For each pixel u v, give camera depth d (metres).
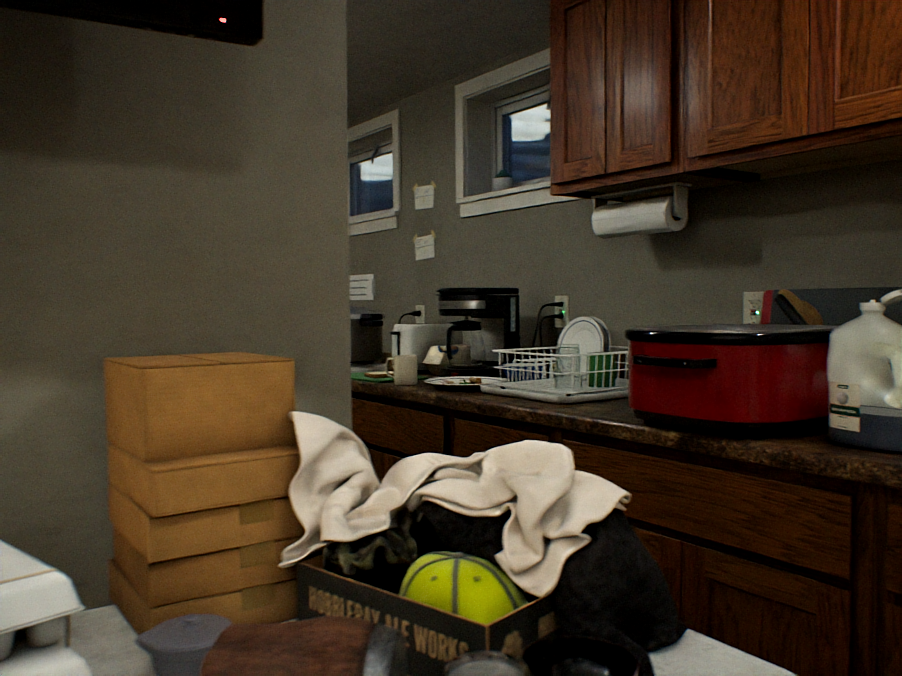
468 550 1.005
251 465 1.048
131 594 1.074
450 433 2.333
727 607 1.549
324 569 1.054
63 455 1.199
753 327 1.863
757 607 1.494
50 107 1.173
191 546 1.010
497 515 1.005
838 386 1.426
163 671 0.908
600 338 2.330
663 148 2.004
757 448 1.456
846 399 1.412
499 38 2.801
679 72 1.980
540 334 2.733
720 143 1.866
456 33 2.745
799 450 1.394
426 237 3.496
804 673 1.420
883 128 1.578
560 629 0.954
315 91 1.420
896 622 1.275
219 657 0.742
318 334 1.440
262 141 1.366
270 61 1.369
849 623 1.341
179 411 1.045
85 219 1.206
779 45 1.743
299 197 1.409
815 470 1.364
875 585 1.321
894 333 1.440
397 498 1.120
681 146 1.982
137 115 1.245
